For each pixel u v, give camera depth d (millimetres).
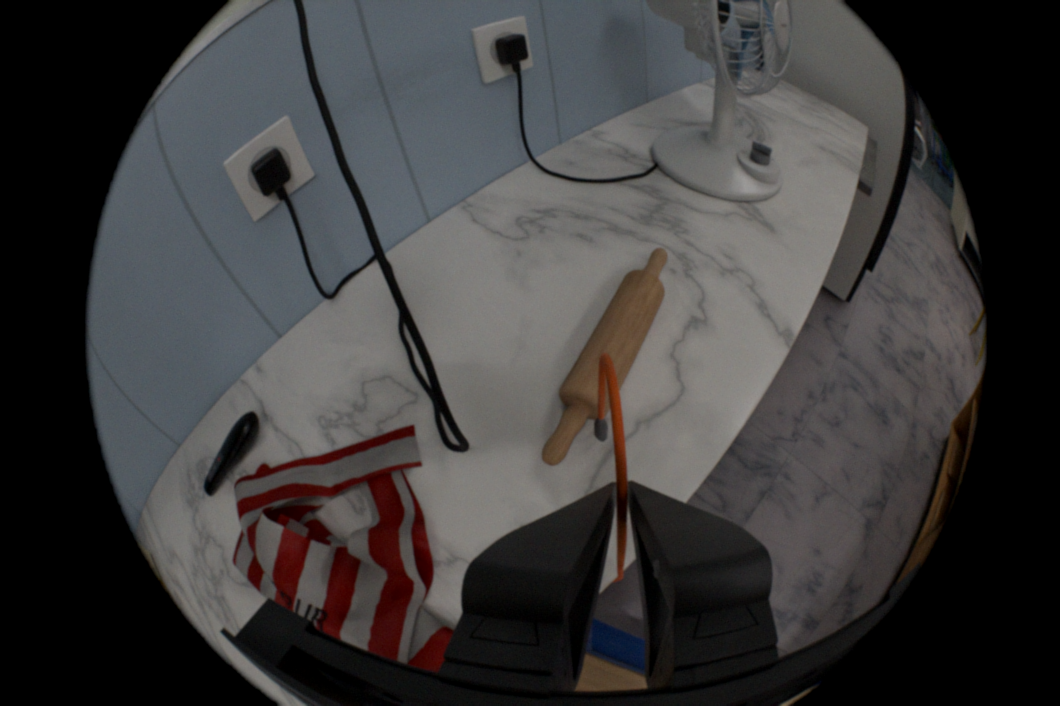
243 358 400
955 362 926
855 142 583
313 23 240
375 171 415
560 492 291
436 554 270
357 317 427
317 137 336
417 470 314
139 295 236
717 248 417
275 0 178
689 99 682
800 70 797
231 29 161
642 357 350
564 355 363
